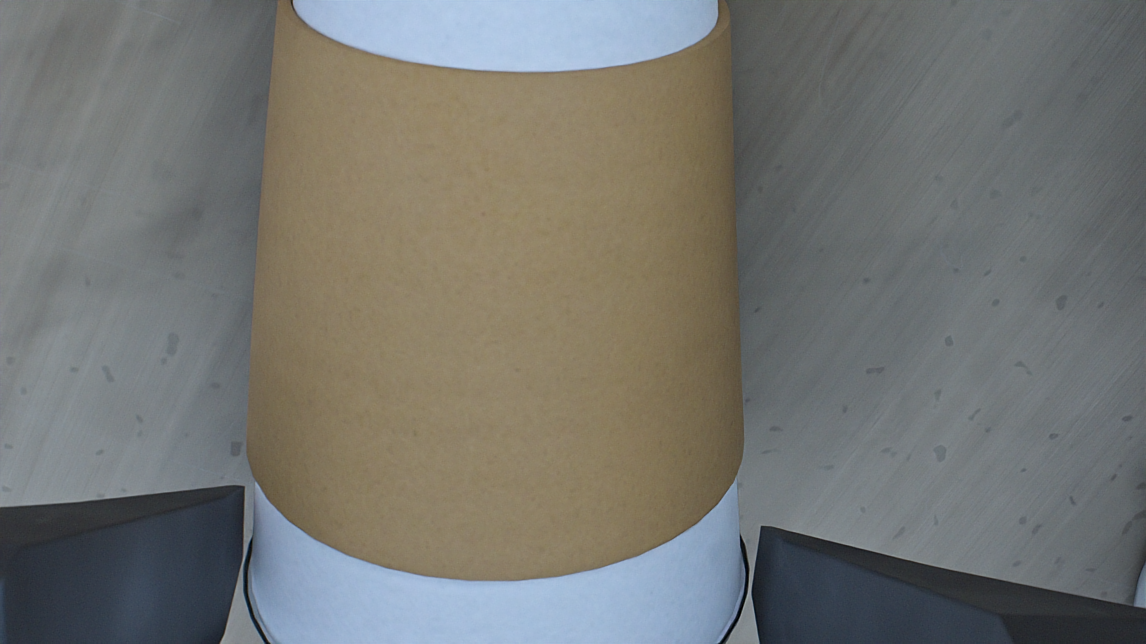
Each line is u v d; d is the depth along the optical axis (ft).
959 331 0.819
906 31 0.718
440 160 0.507
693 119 0.555
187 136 0.649
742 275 0.765
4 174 0.633
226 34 0.631
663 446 0.585
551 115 0.511
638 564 0.598
